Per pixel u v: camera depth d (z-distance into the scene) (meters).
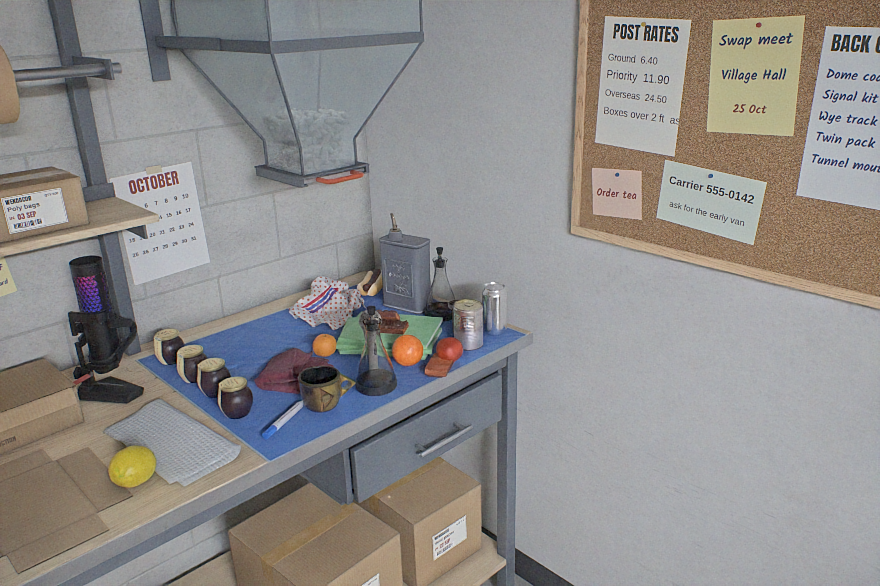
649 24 1.486
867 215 1.293
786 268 1.424
